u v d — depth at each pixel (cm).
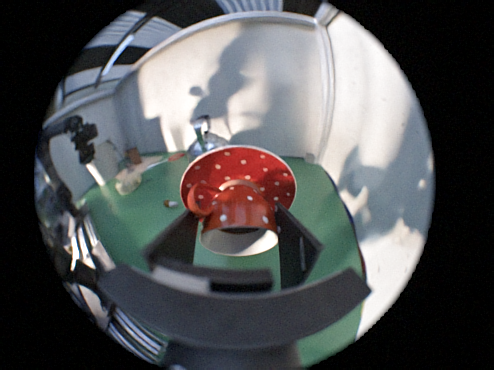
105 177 42.6
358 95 13.1
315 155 42.8
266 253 18.5
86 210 20.0
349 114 20.4
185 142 63.5
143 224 23.9
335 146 31.9
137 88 43.5
